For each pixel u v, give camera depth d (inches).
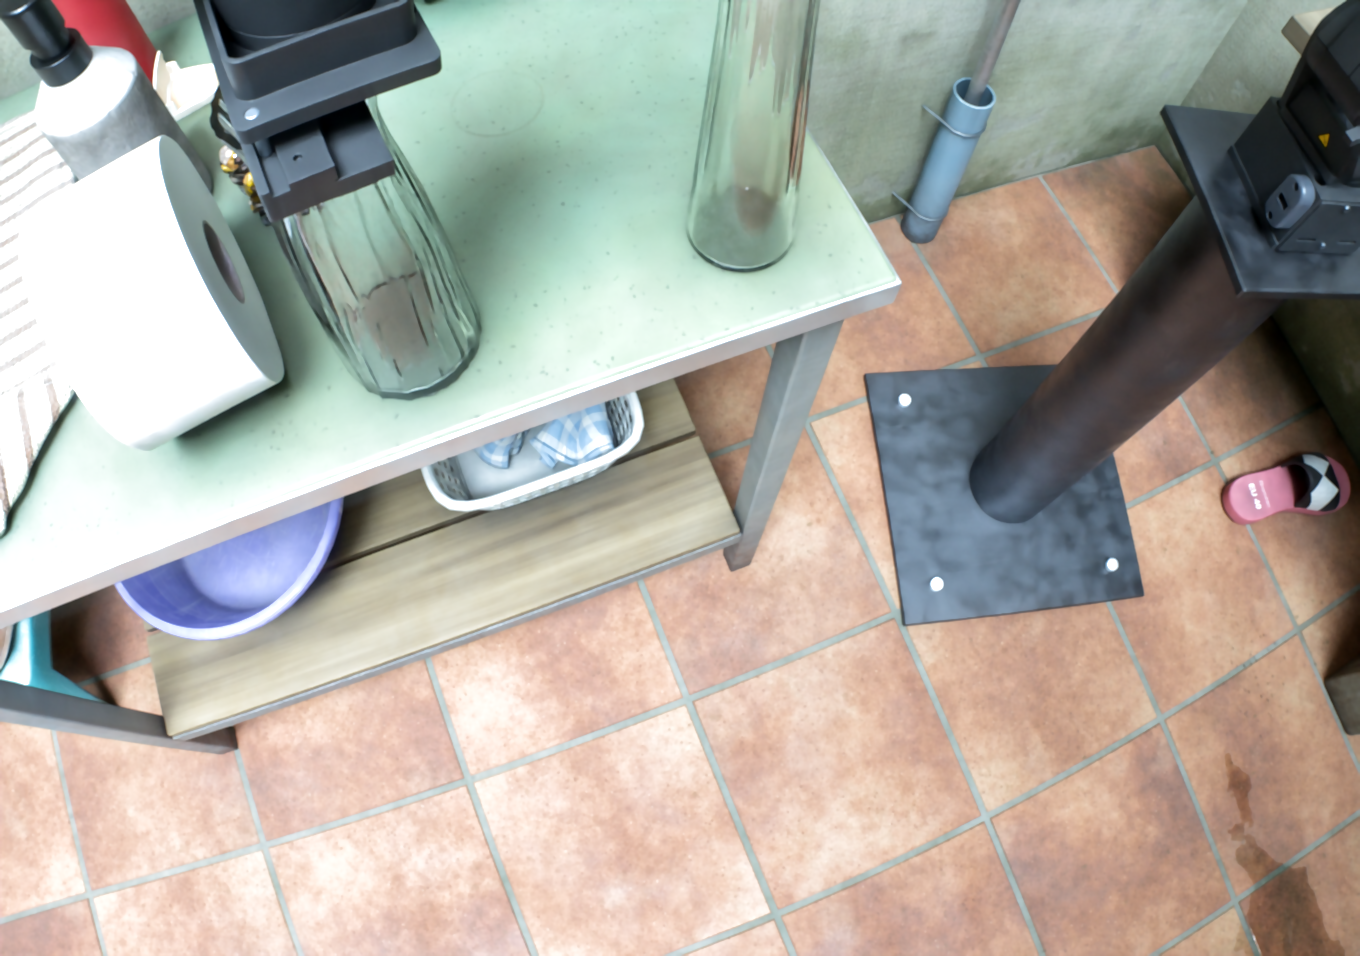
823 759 42.84
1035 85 46.07
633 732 43.36
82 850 40.16
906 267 53.17
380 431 18.46
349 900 39.99
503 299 19.60
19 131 21.78
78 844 40.32
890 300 20.57
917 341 51.30
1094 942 38.94
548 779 42.49
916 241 53.55
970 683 44.14
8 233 20.44
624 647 44.90
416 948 39.22
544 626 45.27
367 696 43.83
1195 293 25.63
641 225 20.32
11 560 17.30
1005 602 45.18
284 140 10.31
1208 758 42.24
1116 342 30.71
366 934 39.39
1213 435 49.25
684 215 20.43
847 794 42.19
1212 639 44.69
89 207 13.86
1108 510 47.00
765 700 43.93
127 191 13.94
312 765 42.46
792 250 20.09
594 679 44.31
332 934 39.31
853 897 40.30
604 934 39.71
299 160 10.32
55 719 27.35
